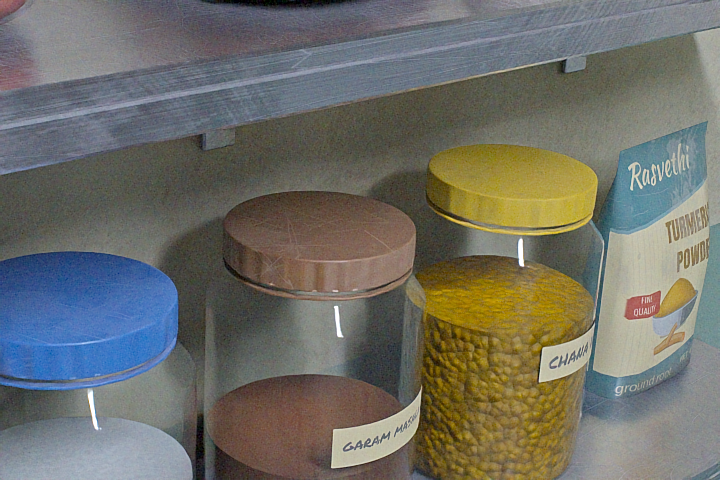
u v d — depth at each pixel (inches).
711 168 48.03
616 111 42.85
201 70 19.94
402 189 37.00
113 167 30.09
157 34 21.22
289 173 33.87
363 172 35.71
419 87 23.39
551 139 40.96
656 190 37.64
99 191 30.03
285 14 23.05
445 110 37.18
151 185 30.98
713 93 46.52
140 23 21.85
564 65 40.02
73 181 29.47
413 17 23.38
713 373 40.82
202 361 33.86
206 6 23.28
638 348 38.33
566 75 40.46
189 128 20.15
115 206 30.47
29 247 29.23
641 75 43.17
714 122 47.18
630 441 36.73
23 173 28.53
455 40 23.57
